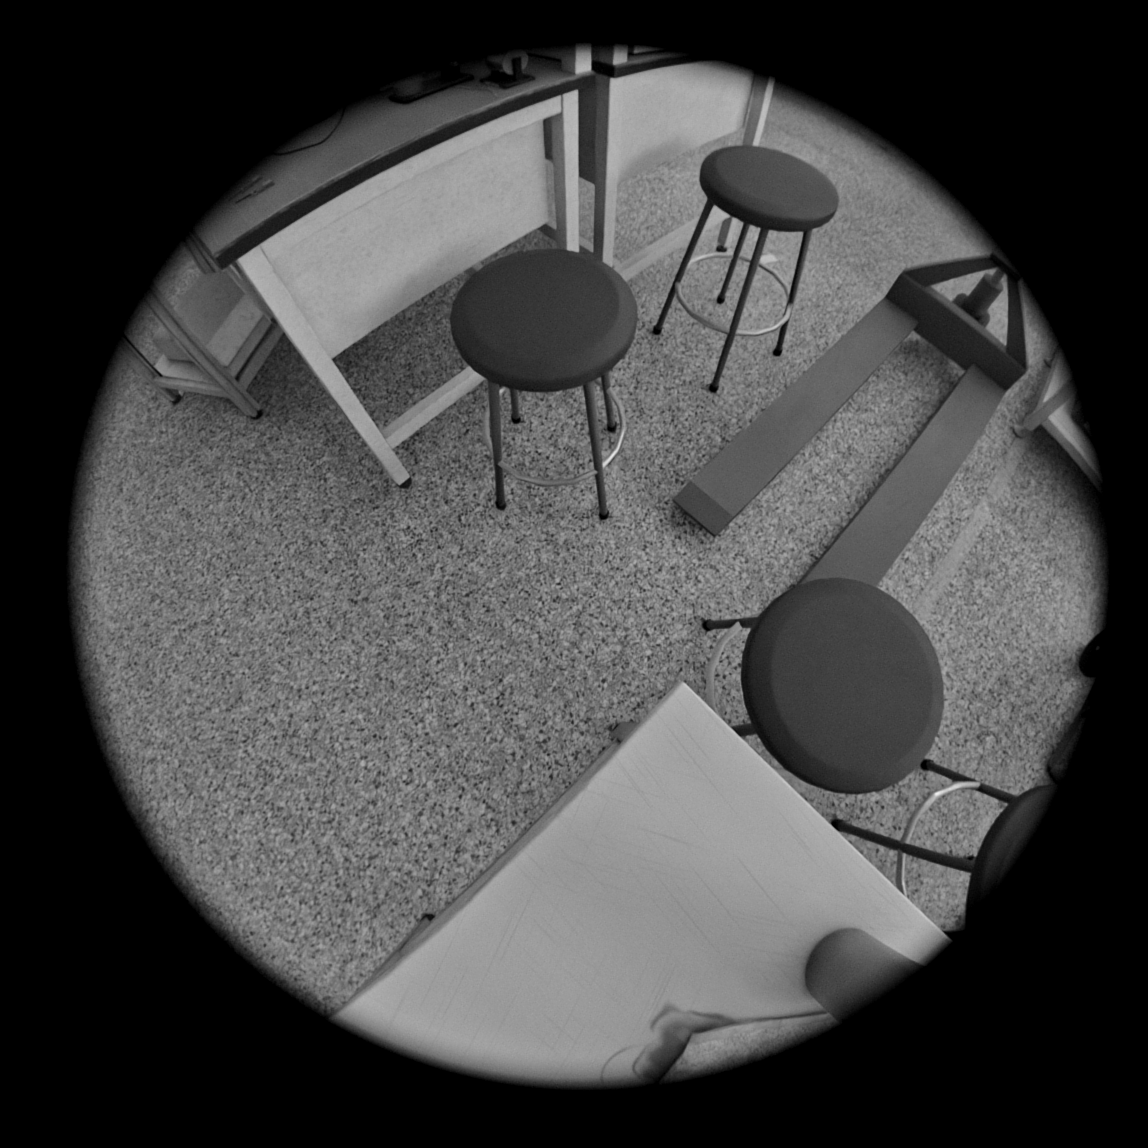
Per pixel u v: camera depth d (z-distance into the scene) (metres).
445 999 0.299
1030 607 1.166
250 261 0.582
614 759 0.360
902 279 1.347
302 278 0.706
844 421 1.356
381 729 1.057
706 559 1.204
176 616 1.137
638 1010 0.299
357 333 0.868
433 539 1.216
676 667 1.112
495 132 0.705
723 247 1.591
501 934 0.317
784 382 1.400
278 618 1.140
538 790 1.019
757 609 1.161
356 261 0.756
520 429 1.331
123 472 1.289
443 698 1.083
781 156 0.961
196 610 1.143
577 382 0.748
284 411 1.354
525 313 0.762
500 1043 0.288
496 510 1.245
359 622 1.140
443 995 0.300
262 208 0.543
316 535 1.217
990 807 0.992
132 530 1.220
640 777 0.356
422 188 0.739
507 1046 0.287
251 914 0.903
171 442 1.322
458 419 1.341
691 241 1.134
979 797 1.002
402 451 1.304
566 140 0.809
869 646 0.681
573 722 1.068
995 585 1.187
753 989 0.303
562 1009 0.299
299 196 0.547
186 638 1.118
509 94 0.642
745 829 0.343
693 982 0.306
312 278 0.719
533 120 0.732
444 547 1.209
